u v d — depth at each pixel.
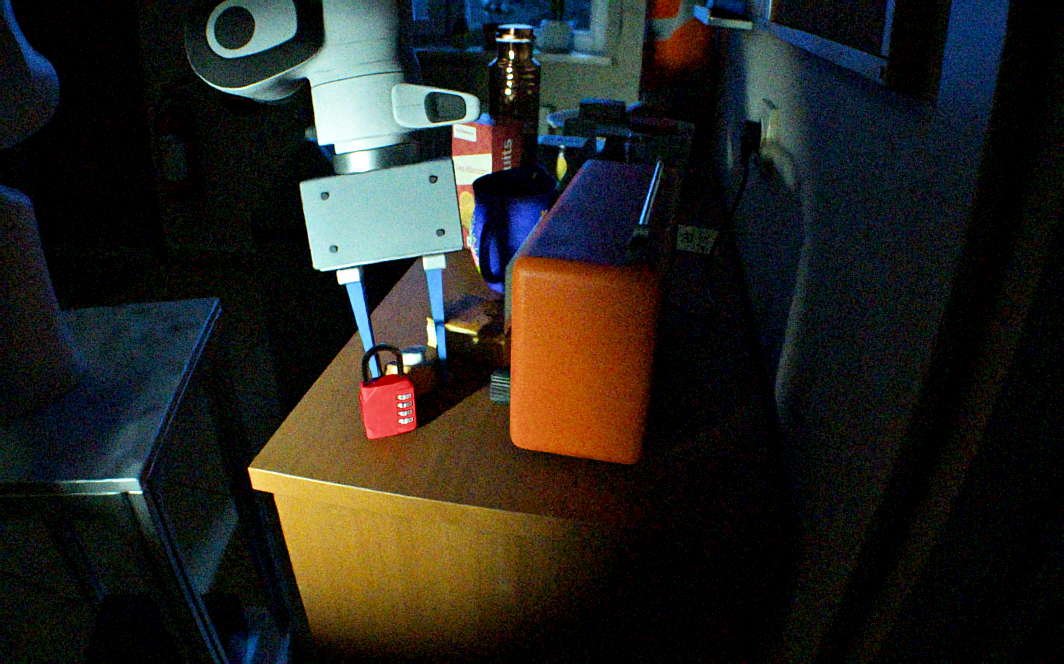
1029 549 0.267
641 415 0.496
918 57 0.311
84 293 2.726
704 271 0.886
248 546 1.110
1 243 0.597
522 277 0.463
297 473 0.512
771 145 0.757
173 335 0.829
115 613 1.042
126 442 0.634
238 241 2.921
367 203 0.526
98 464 0.600
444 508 0.497
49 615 1.279
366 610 0.581
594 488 0.514
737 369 0.673
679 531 0.476
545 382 0.498
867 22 0.364
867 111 0.414
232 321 2.534
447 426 0.575
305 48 0.463
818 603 0.375
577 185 0.614
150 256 3.098
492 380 0.535
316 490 0.511
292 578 1.478
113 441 0.633
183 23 2.459
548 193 0.742
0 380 0.642
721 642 0.532
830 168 0.505
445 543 0.521
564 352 0.483
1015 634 0.278
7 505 0.574
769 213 0.763
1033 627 0.274
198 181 2.805
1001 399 0.237
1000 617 0.280
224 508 1.656
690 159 1.418
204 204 2.856
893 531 0.324
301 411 0.583
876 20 0.347
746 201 0.953
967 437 0.258
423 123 0.508
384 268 1.640
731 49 1.270
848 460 0.364
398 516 0.515
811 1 0.515
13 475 0.570
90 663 0.942
